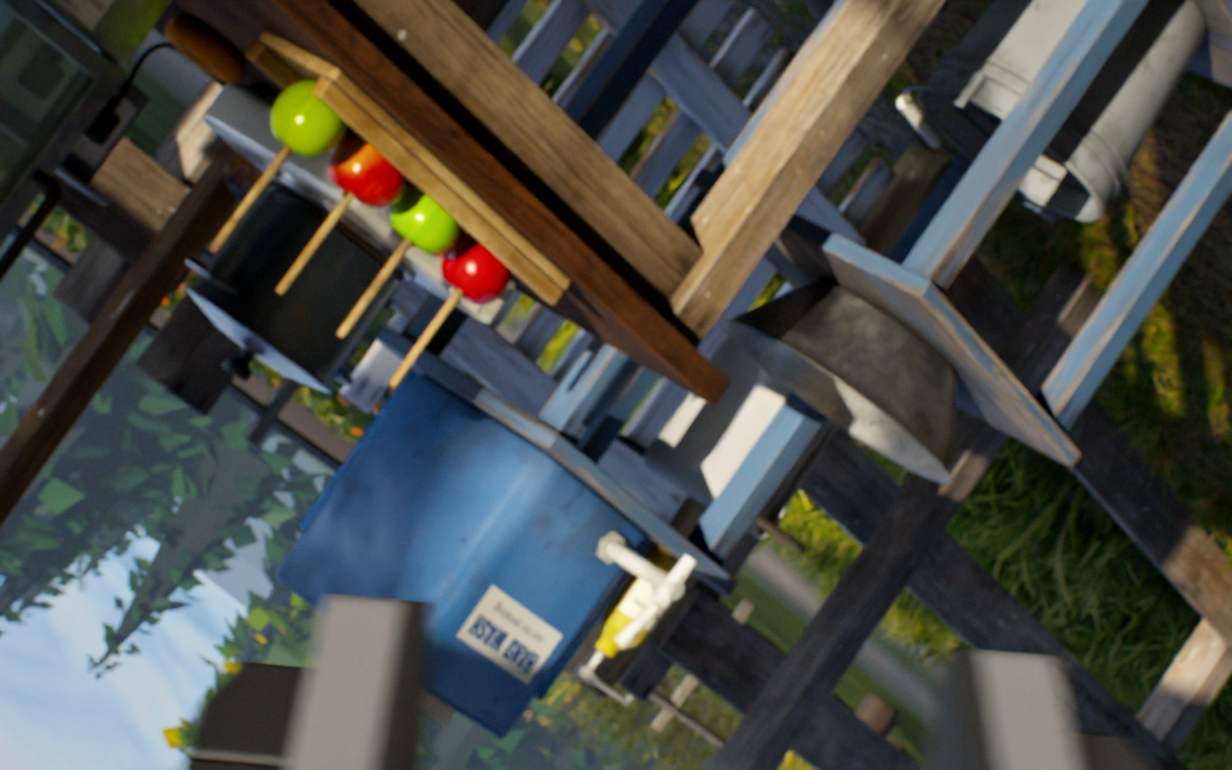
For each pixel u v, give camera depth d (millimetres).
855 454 5206
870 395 2873
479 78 2395
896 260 3262
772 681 4988
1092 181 2964
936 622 11529
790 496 3325
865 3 2719
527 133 2459
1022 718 168
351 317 2445
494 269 2494
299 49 2290
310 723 160
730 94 4594
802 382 3161
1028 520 7319
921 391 2915
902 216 4991
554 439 2931
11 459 2969
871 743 5632
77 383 2980
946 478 3005
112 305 2998
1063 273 5064
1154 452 5887
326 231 2384
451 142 2346
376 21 2294
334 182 2382
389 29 2306
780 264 3099
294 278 2380
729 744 4973
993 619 5749
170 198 3905
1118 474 5849
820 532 9901
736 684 5247
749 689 5280
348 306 2655
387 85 2273
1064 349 5061
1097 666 9024
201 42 2569
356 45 2235
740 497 3221
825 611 4998
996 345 5368
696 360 2667
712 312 2697
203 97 4002
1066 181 3144
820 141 2703
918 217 3274
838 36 2718
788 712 4940
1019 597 8800
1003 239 5067
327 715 161
